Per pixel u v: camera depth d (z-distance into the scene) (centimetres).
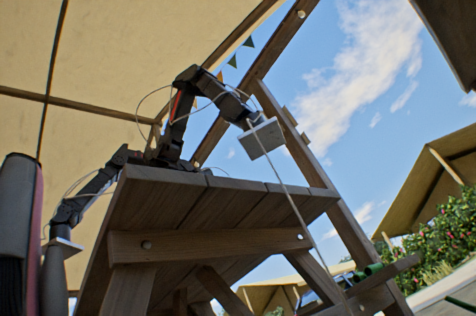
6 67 225.2
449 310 171.2
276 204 77.5
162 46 244.5
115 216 55.1
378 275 83.8
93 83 278.7
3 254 31.3
